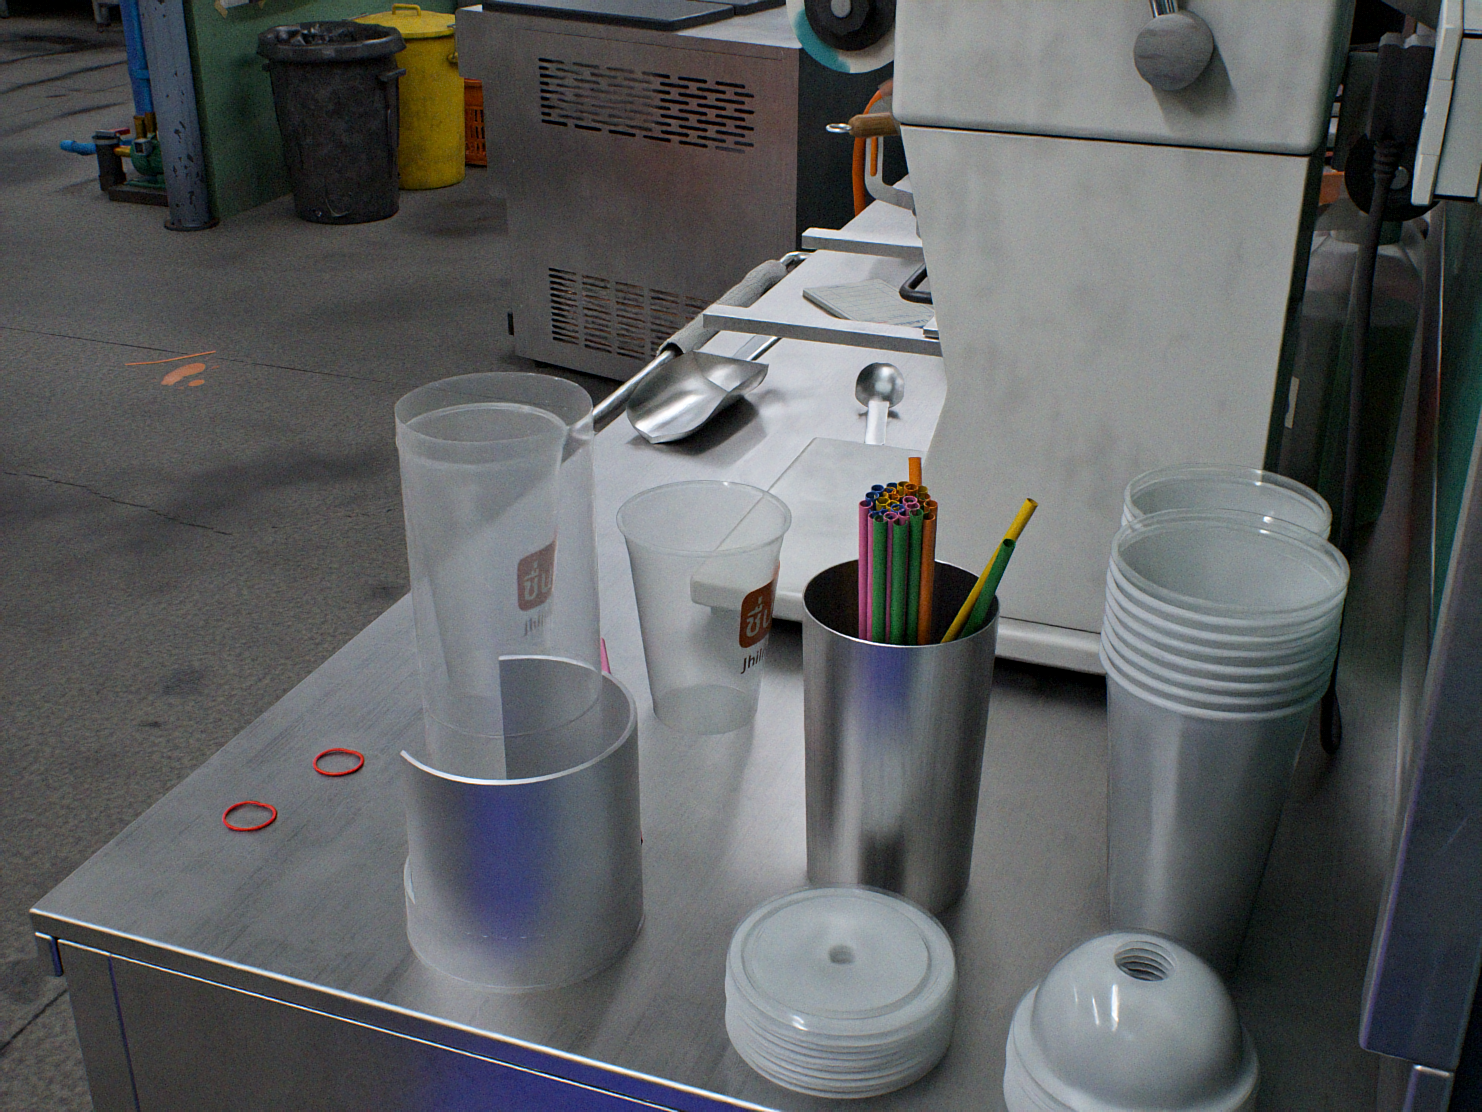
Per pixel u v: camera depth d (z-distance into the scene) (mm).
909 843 793
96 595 2955
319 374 3943
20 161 5797
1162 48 831
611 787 748
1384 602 1105
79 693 2661
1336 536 1193
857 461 1230
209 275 4633
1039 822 885
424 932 776
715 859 856
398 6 5352
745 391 1395
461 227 5069
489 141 3782
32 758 2495
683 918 814
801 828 880
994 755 942
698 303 3622
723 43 3355
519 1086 749
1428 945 564
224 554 3100
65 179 5577
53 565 3059
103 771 2465
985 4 871
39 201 5326
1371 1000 581
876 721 763
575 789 732
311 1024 781
